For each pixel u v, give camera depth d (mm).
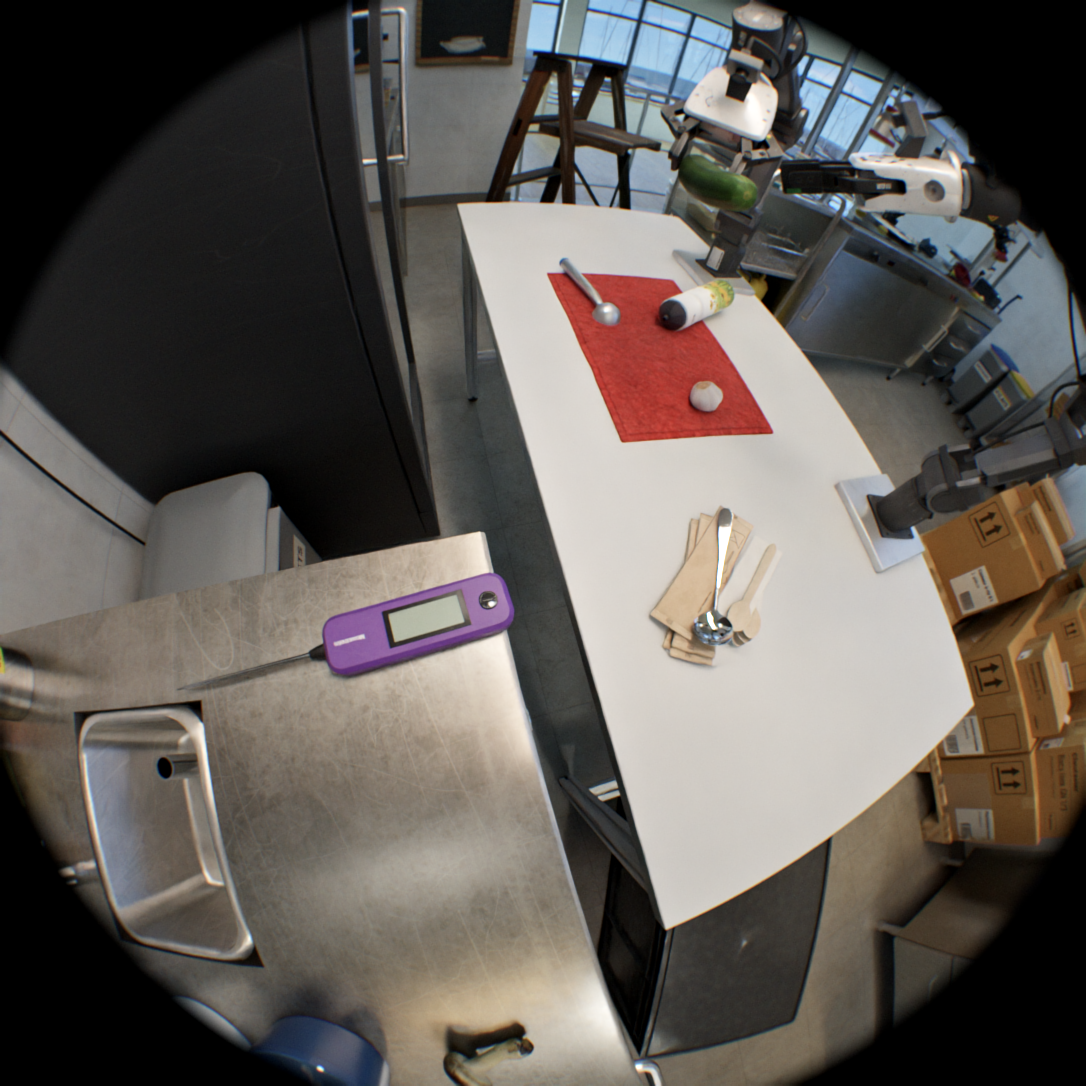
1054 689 605
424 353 1535
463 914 177
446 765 213
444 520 1248
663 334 636
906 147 154
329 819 187
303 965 141
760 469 546
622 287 684
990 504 1033
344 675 223
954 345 1763
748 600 421
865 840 985
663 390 573
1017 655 757
